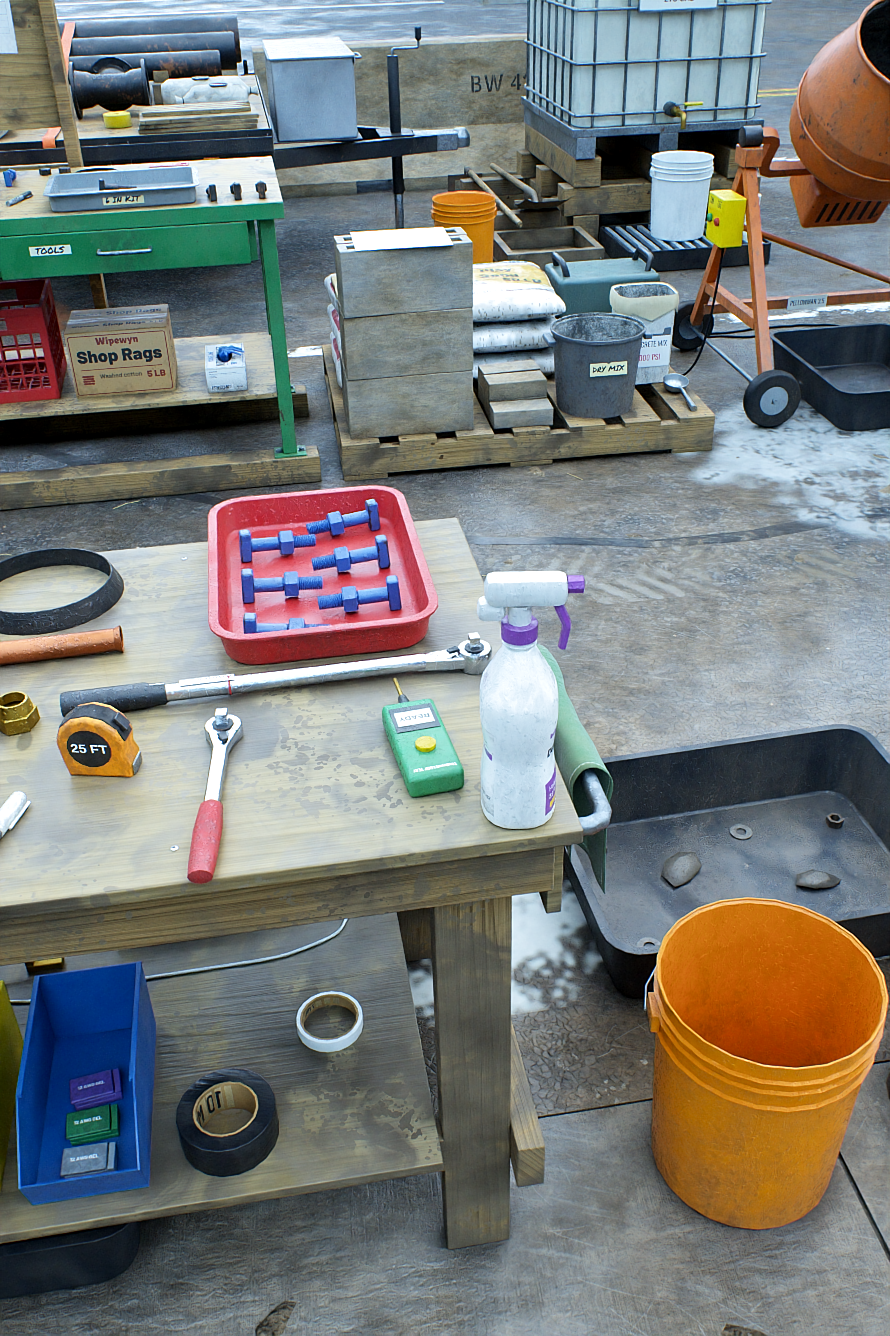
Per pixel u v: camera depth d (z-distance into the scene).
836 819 2.388
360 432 3.799
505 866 1.235
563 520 3.563
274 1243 1.678
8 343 5.117
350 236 3.634
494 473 3.860
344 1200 1.731
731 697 2.771
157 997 1.720
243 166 3.789
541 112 6.526
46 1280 1.600
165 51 5.982
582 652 2.949
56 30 3.642
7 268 3.318
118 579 1.614
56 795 1.250
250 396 3.674
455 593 1.586
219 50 6.018
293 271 5.974
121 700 1.358
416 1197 1.732
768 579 3.233
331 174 7.401
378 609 1.546
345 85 5.553
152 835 1.193
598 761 1.446
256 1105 1.503
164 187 3.301
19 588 1.627
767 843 2.342
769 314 5.195
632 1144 1.796
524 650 1.107
